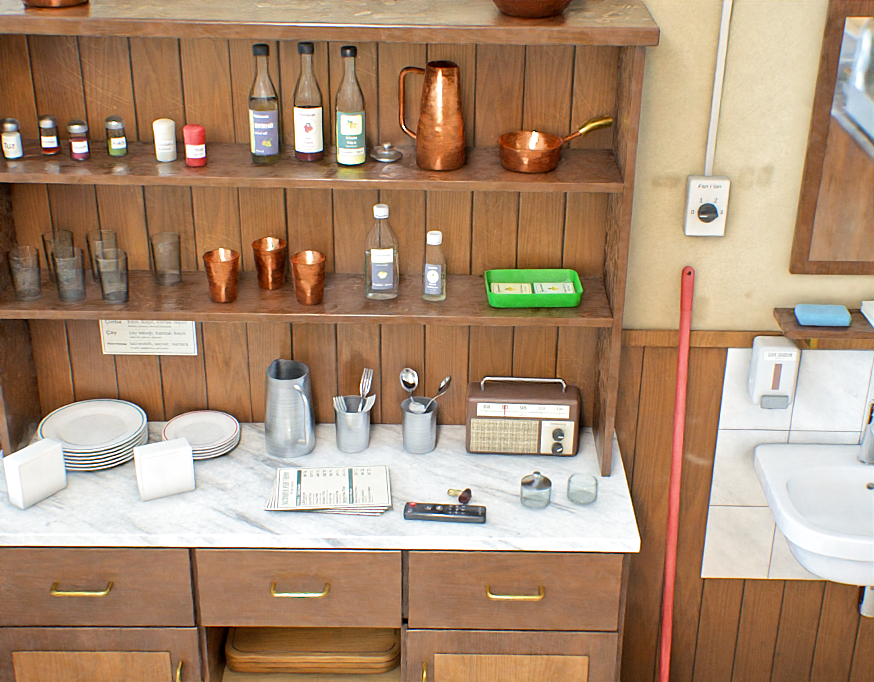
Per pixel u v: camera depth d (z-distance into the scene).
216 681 2.868
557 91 2.650
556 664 2.729
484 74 2.635
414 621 2.685
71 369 2.933
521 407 2.813
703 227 2.762
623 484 2.782
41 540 2.594
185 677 2.748
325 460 2.850
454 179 2.518
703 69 2.656
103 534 2.591
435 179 2.516
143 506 2.679
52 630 2.692
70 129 2.546
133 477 2.778
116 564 2.620
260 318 2.639
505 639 2.705
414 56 2.619
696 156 2.737
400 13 2.432
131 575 2.632
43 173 2.505
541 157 2.536
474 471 2.819
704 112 2.695
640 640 3.302
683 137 2.719
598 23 2.381
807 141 2.715
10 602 2.661
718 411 3.009
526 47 2.611
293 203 2.757
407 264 2.819
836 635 3.293
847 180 2.735
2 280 2.706
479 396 2.816
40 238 2.793
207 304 2.670
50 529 2.603
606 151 2.691
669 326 2.912
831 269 2.826
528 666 2.731
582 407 2.976
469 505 2.665
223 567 2.624
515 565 2.623
